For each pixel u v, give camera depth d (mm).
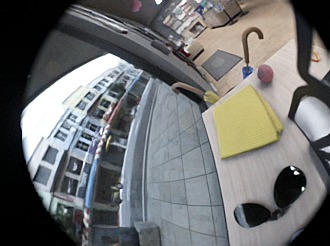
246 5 1229
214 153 180
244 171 116
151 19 3021
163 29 3762
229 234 69
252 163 111
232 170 134
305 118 56
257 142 109
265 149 102
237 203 96
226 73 1266
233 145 143
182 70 603
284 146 78
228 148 147
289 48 76
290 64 79
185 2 2341
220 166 156
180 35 4206
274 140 88
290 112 70
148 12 2159
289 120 80
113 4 654
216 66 1531
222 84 1268
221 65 1420
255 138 114
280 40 502
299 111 66
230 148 144
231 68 1202
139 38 484
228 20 1698
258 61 810
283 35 446
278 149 84
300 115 64
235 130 150
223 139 162
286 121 84
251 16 992
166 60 502
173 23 3498
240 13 1385
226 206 106
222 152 153
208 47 2172
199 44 2141
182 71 580
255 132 118
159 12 2818
